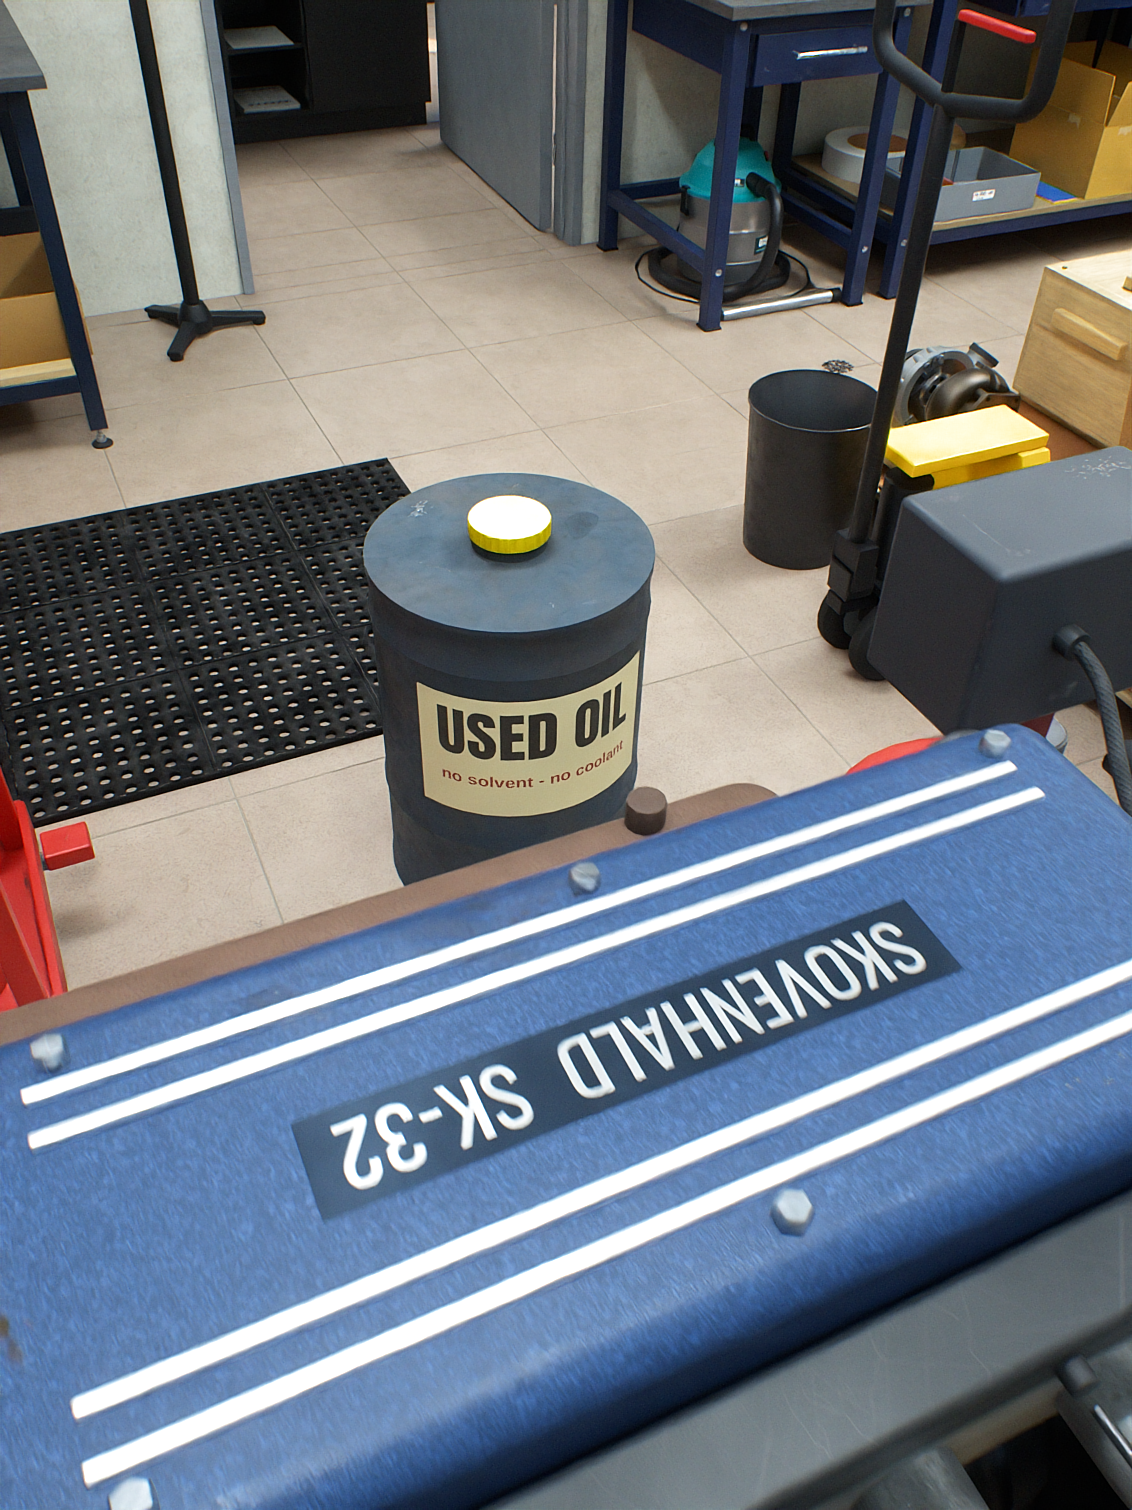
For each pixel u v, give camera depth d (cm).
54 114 315.9
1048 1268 37.9
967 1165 36.8
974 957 42.4
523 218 414.0
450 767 167.2
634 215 370.7
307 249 389.6
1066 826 47.1
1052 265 274.2
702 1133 37.2
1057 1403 46.6
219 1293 33.4
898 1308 36.9
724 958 42.1
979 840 46.5
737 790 64.0
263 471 288.0
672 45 337.7
